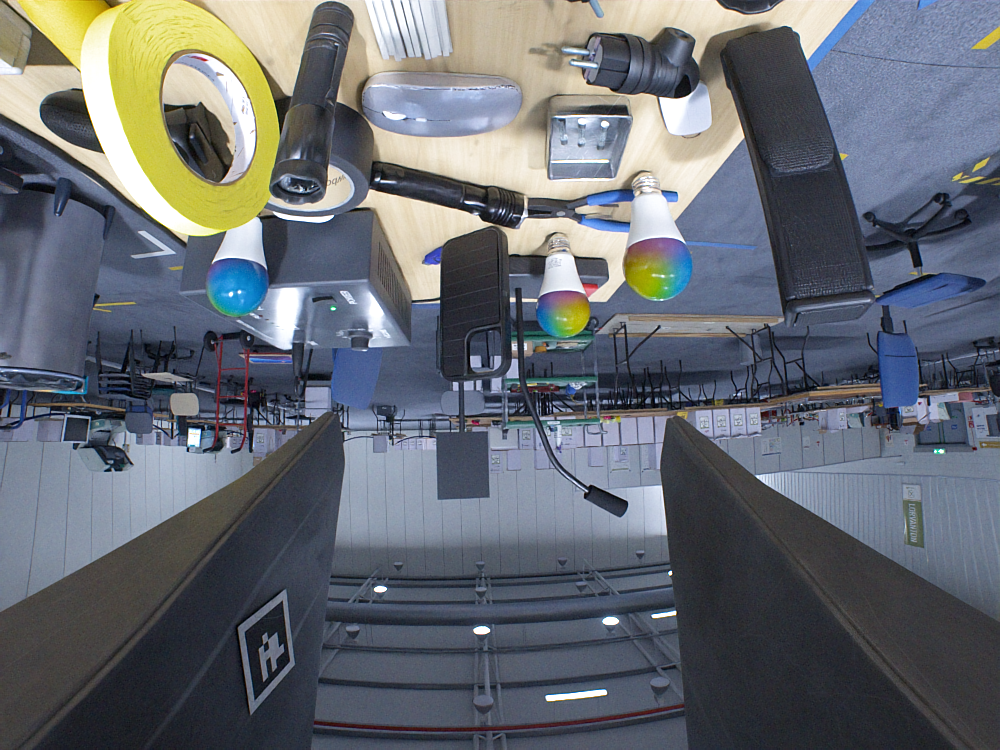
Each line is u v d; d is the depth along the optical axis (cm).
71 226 149.0
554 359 609.8
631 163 39.8
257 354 452.6
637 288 39.1
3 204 137.9
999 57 106.2
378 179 37.8
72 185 149.2
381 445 1149.7
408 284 70.4
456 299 53.3
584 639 1681.1
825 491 1765.2
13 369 130.4
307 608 7.1
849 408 851.4
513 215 43.7
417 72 27.7
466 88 27.8
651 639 1582.9
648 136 35.7
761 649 5.1
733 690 5.5
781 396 467.5
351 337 63.6
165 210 19.2
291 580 6.7
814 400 423.4
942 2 91.4
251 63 23.9
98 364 371.0
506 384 388.9
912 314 399.1
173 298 303.6
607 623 1417.2
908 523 1280.9
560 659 1508.6
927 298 197.8
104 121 15.8
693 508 7.6
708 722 6.1
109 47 15.1
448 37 24.6
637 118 33.4
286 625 6.3
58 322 143.9
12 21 19.3
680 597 7.8
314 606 7.4
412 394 953.7
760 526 5.5
